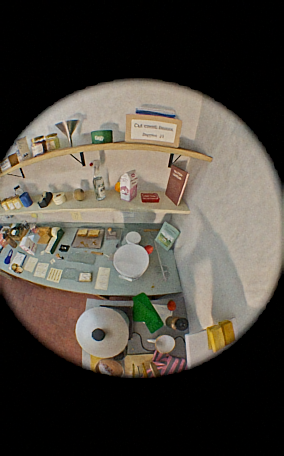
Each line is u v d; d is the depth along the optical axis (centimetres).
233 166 26.5
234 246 28.9
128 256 59.9
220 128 26.3
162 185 71.2
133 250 62.9
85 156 53.7
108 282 65.8
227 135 24.5
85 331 21.1
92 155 53.8
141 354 35.3
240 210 26.4
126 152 54.3
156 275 71.1
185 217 67.1
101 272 70.0
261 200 18.3
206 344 17.0
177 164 59.6
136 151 54.0
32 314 88.6
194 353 15.6
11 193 61.2
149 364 30.6
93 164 44.8
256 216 20.4
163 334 44.5
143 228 102.0
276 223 14.0
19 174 51.4
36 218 88.0
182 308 55.2
